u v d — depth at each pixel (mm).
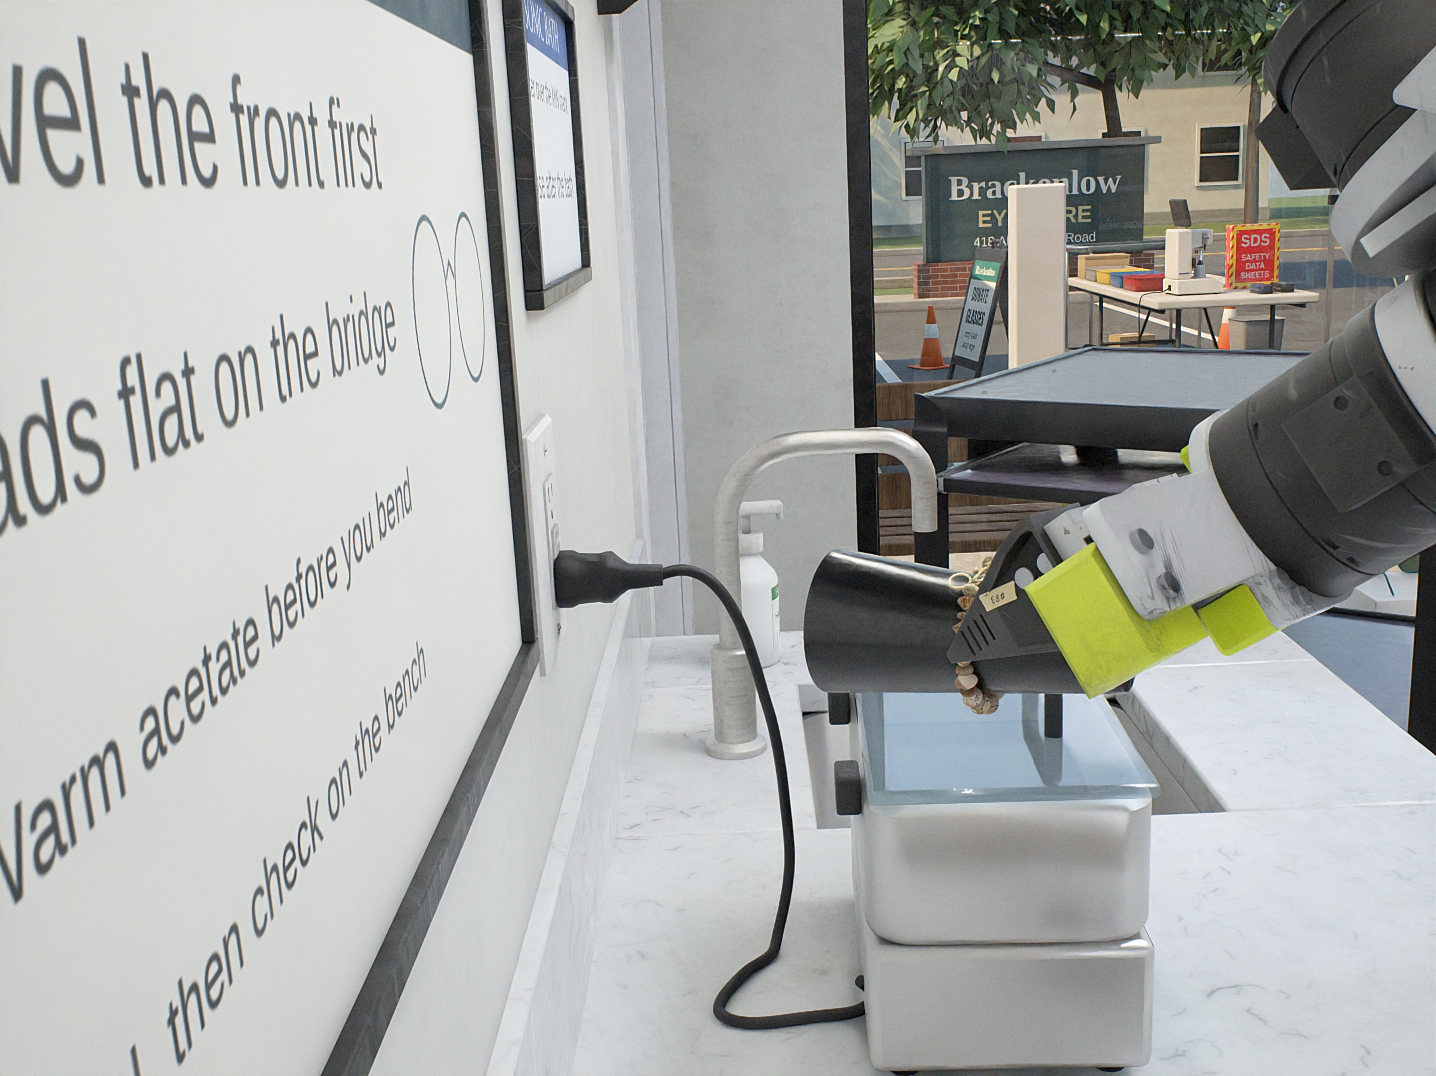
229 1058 274
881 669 434
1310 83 335
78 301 226
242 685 291
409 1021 437
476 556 547
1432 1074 679
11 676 200
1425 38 313
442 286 506
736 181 2480
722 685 1099
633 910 879
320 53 366
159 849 247
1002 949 672
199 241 278
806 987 784
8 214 205
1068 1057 681
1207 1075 688
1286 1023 727
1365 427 312
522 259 735
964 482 1789
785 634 1409
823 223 2495
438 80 515
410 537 442
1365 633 2035
